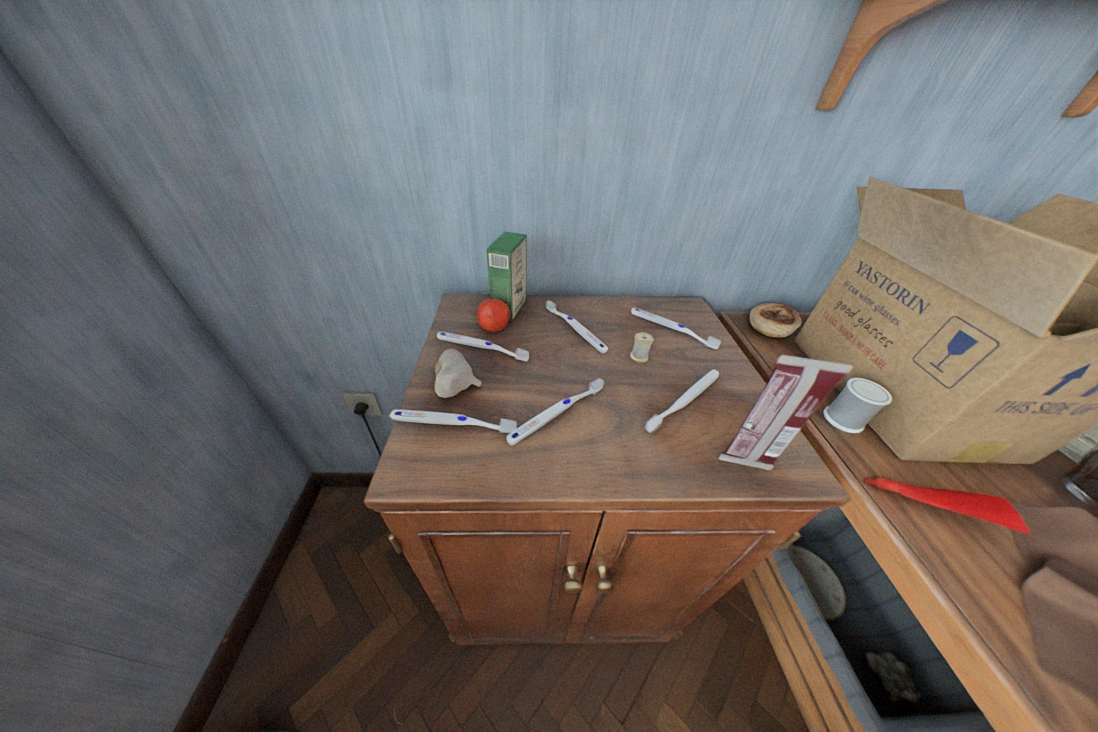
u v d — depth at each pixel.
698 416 0.474
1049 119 0.552
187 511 0.747
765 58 0.499
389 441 0.431
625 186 0.607
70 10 0.456
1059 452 0.481
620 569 0.535
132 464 0.642
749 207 0.633
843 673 0.697
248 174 0.585
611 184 0.604
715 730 0.788
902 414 0.464
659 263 0.702
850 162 0.588
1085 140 0.572
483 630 0.764
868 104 0.536
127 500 0.635
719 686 0.845
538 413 0.472
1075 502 0.424
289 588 0.979
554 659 0.875
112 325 0.610
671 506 0.390
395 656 0.873
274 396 0.934
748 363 0.563
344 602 0.957
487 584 0.570
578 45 0.486
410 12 0.463
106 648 0.605
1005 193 0.624
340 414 0.986
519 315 0.654
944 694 0.794
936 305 0.428
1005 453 0.450
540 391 0.503
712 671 0.865
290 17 0.464
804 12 0.468
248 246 0.666
